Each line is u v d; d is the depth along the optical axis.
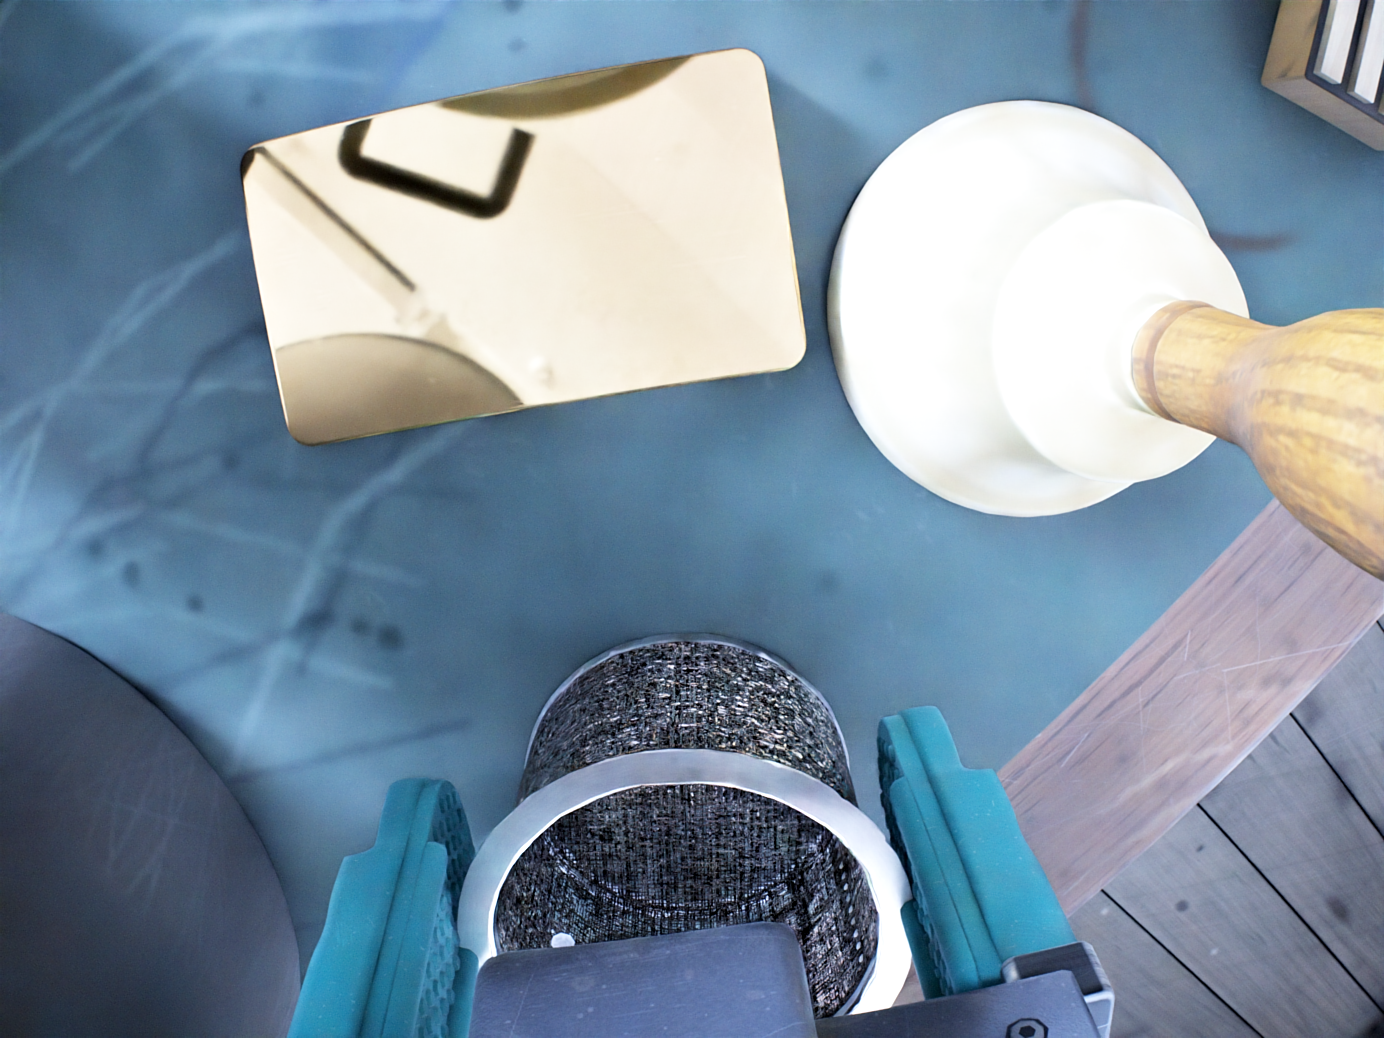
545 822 0.173
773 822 0.237
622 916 0.239
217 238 0.206
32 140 0.199
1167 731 0.237
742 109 0.190
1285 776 1.085
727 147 0.192
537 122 0.191
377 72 0.198
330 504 0.222
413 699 0.234
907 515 0.222
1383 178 0.200
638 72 0.189
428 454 0.219
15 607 0.229
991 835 0.156
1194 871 1.117
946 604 0.227
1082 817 0.243
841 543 0.224
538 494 0.221
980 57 0.197
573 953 0.102
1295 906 1.137
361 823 0.243
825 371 0.214
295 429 0.207
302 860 0.246
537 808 0.173
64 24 0.192
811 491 0.221
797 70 0.198
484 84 0.199
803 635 0.229
